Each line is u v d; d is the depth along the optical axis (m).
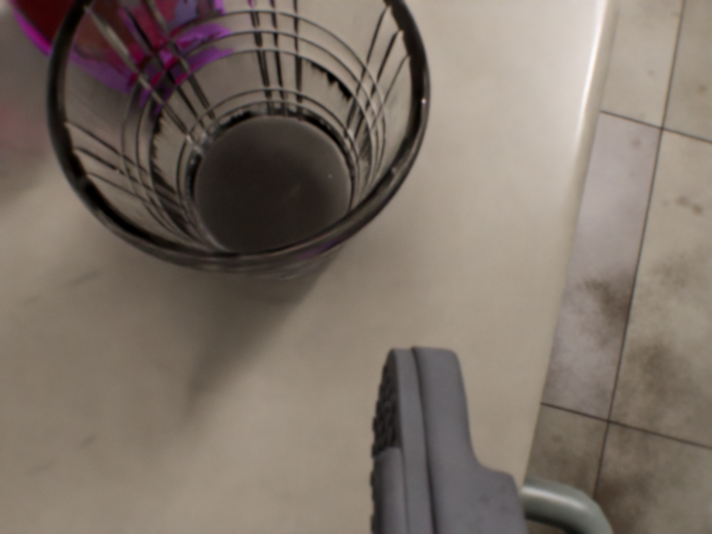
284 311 0.223
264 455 0.214
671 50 1.201
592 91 0.244
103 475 0.211
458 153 0.236
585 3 0.250
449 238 0.230
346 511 0.212
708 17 1.218
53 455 0.211
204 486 0.212
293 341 0.221
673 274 1.123
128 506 0.209
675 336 1.103
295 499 0.212
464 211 0.232
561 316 1.100
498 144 0.237
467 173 0.235
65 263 0.223
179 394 0.216
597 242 1.127
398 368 0.086
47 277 0.221
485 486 0.069
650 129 1.170
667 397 1.083
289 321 0.222
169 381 0.217
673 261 1.127
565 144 0.239
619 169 1.153
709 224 1.142
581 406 1.074
